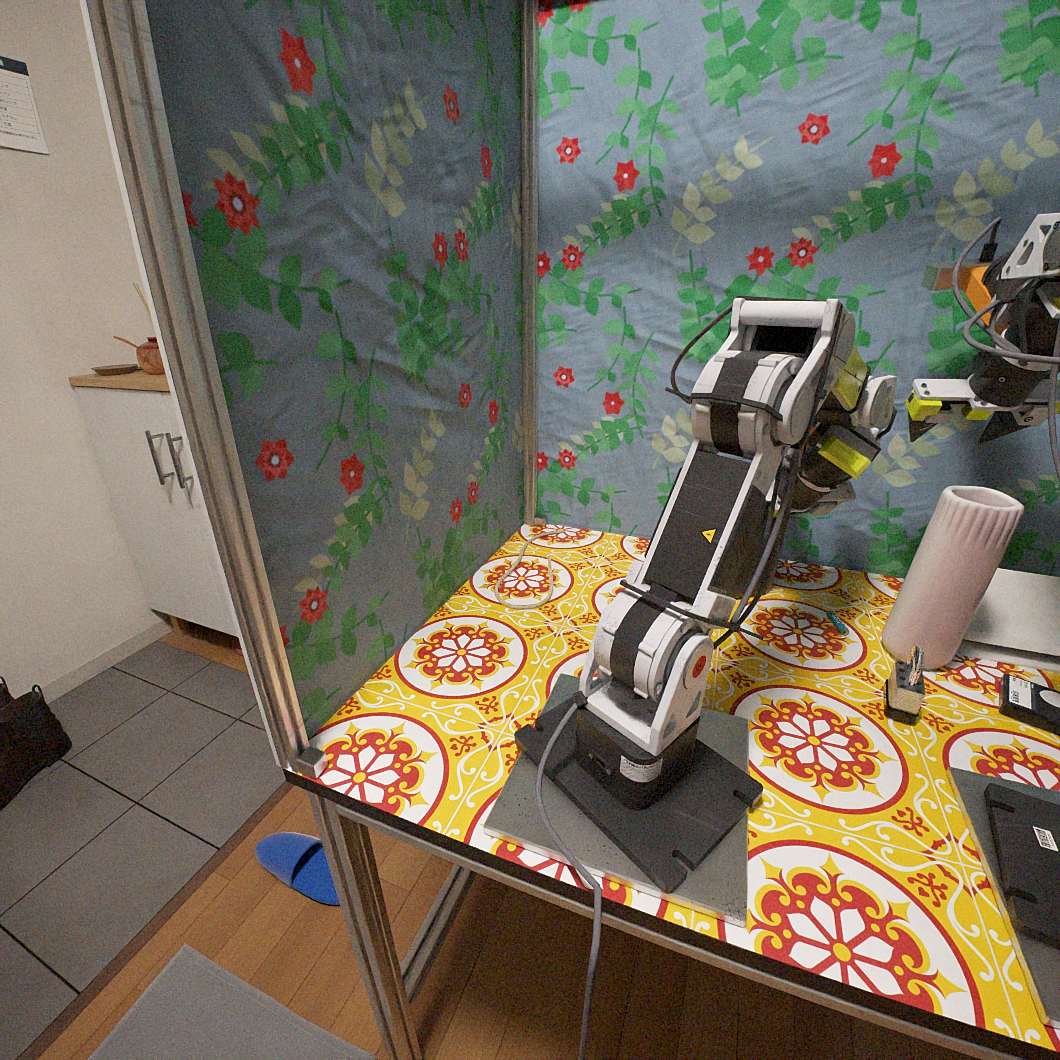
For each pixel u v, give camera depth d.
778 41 0.581
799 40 0.574
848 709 0.512
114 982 0.839
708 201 0.672
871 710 0.510
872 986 0.295
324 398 0.437
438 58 0.506
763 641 0.619
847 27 0.554
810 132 0.604
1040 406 0.511
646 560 0.401
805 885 0.353
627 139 0.678
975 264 0.523
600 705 0.406
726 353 0.378
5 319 1.250
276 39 0.337
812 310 0.358
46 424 1.373
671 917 0.336
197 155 0.302
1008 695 0.502
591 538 0.895
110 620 1.611
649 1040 0.782
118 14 0.234
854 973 0.302
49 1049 0.746
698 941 0.331
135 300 1.539
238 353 0.353
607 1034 0.790
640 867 0.356
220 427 0.330
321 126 0.386
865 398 0.473
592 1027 0.799
